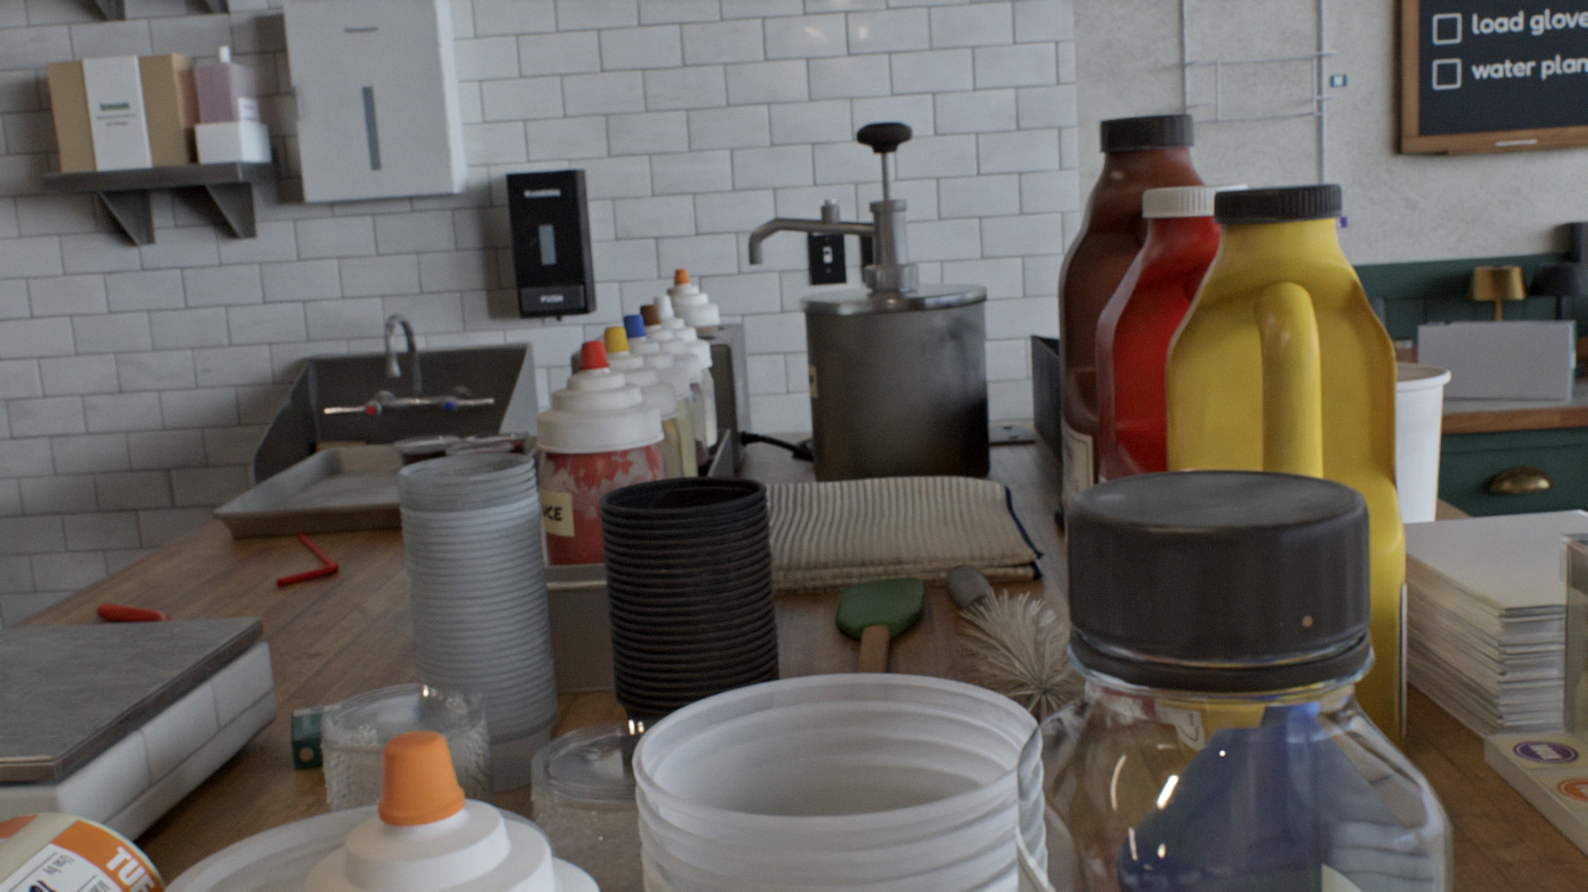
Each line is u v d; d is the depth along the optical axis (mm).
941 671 836
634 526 654
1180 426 686
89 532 3071
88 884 471
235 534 1308
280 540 1289
